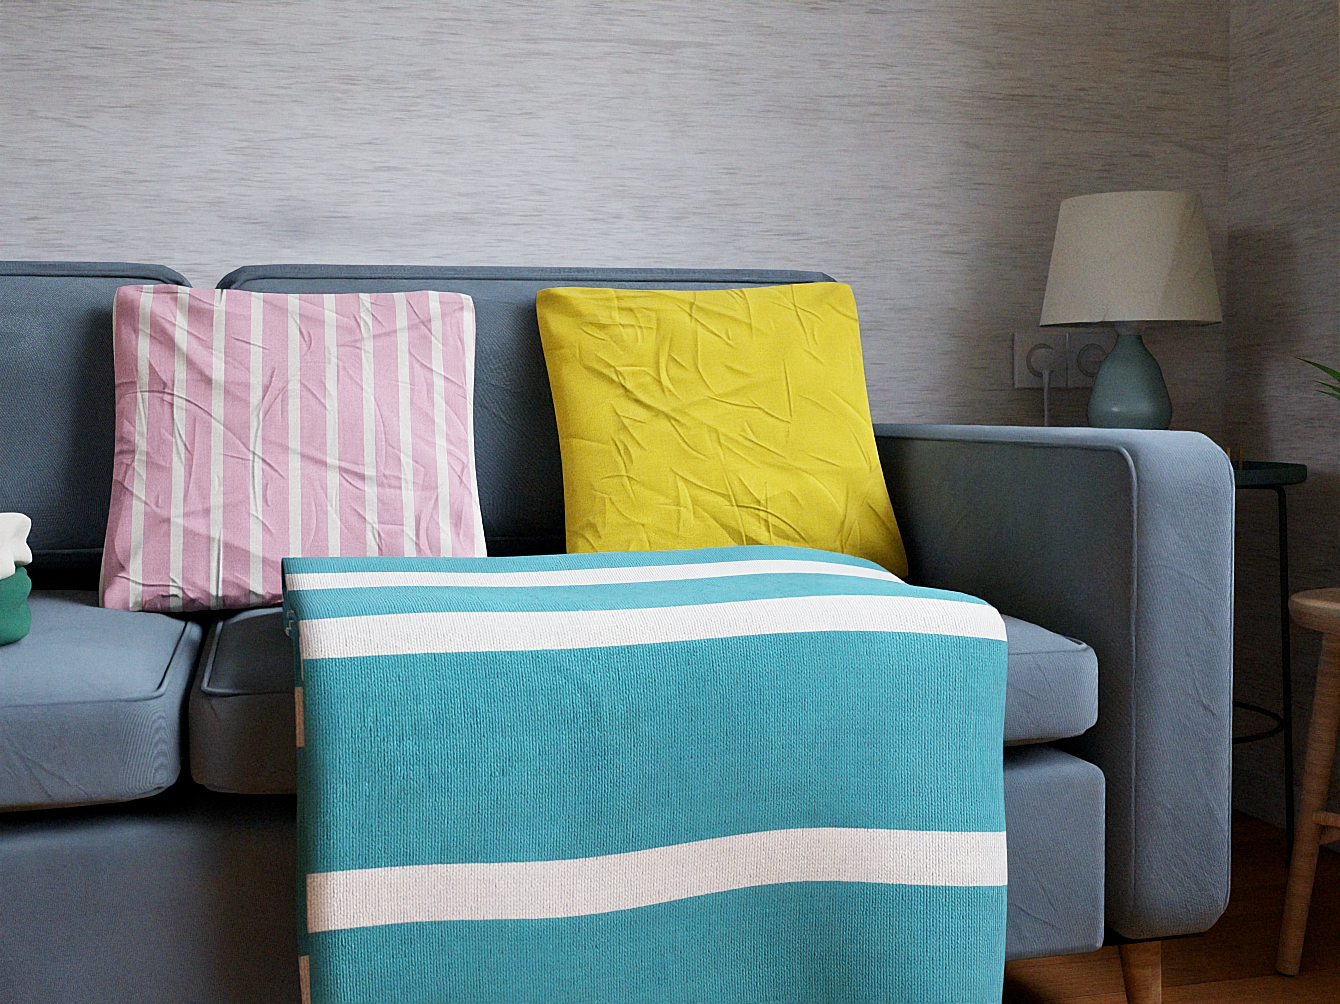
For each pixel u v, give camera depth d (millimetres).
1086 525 1521
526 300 1943
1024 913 1461
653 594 1422
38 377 1792
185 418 1711
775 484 1832
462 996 1262
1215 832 1495
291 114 2118
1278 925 1927
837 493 1857
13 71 2032
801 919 1338
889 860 1347
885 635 1359
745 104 2270
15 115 2035
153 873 1270
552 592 1449
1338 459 2225
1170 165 2439
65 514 1787
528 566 1534
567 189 2214
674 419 1833
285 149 2119
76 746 1237
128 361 1743
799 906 1337
